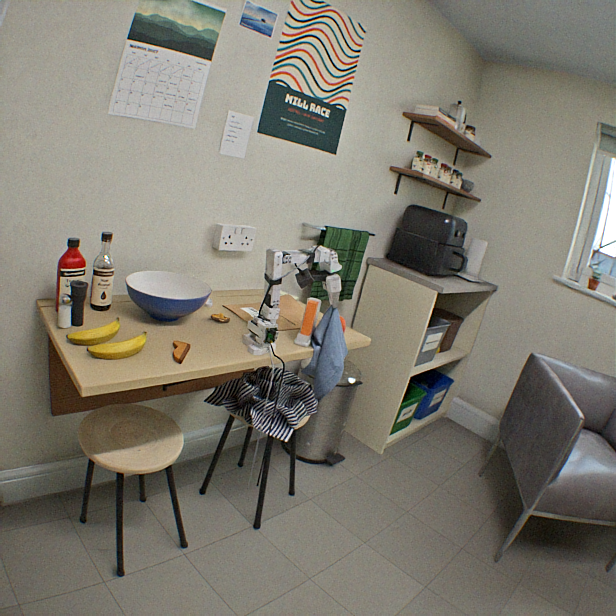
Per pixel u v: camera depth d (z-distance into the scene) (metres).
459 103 2.013
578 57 1.627
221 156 1.339
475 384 2.517
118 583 1.039
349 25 1.450
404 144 1.978
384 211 2.061
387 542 1.504
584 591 1.247
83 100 0.949
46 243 1.038
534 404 1.623
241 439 1.925
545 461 1.356
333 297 1.202
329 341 1.235
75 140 0.984
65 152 0.978
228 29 1.144
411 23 1.678
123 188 1.148
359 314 2.153
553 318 2.147
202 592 1.111
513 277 2.307
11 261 0.976
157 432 1.158
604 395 1.699
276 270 1.083
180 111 1.168
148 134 1.132
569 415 1.297
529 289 2.242
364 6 1.457
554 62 1.837
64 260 0.980
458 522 1.673
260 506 1.436
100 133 1.028
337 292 1.191
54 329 0.936
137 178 1.167
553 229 2.106
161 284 1.268
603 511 1.280
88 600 0.935
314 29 1.354
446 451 2.244
